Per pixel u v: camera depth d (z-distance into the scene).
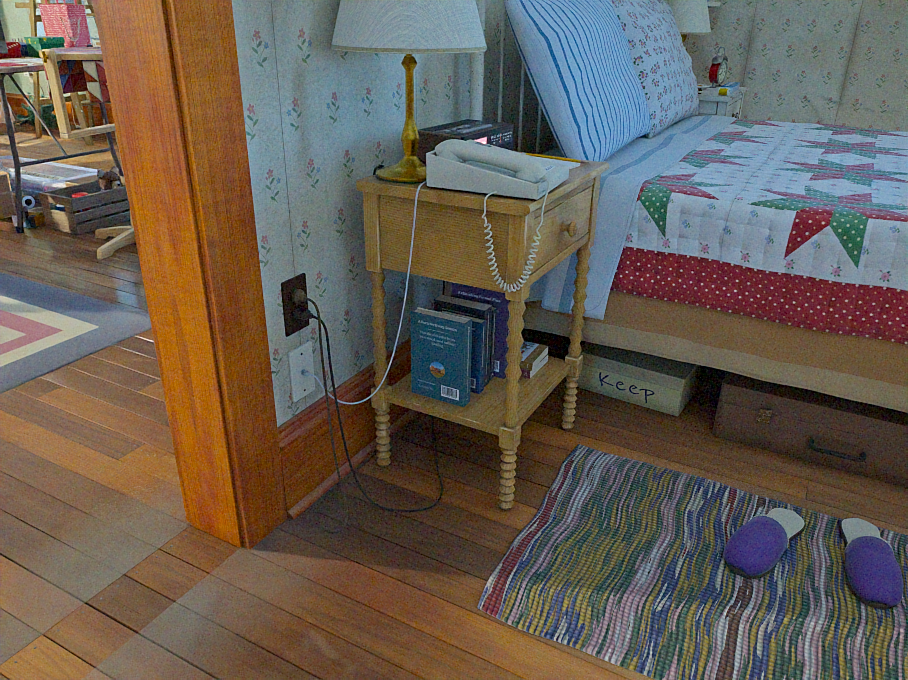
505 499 1.539
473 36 1.264
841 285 1.505
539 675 1.174
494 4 1.874
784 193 1.630
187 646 1.218
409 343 1.845
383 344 1.561
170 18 1.029
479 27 1.292
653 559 1.414
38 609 1.288
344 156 1.461
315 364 1.527
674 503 1.575
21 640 1.224
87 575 1.364
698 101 2.696
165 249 1.214
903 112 3.363
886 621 1.278
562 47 1.706
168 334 1.297
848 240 1.461
